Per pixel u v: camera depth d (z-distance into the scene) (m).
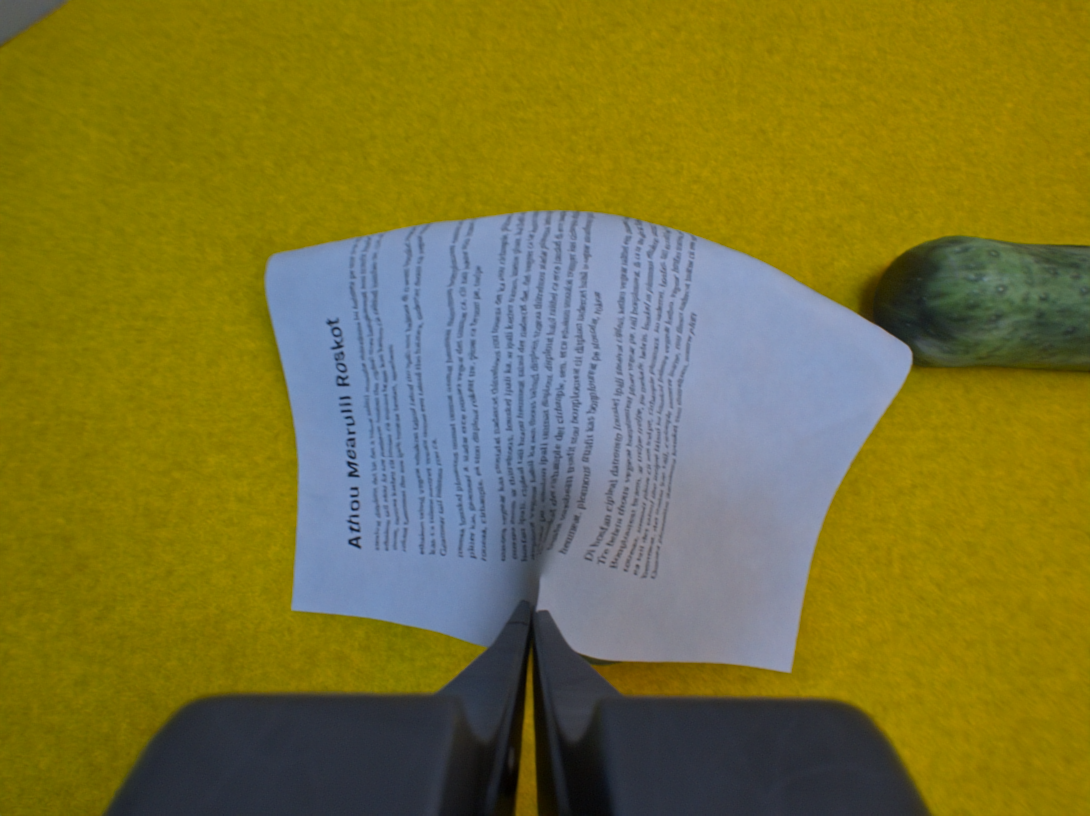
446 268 0.182
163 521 0.208
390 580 0.184
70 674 0.196
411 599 0.177
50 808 0.187
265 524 0.208
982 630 0.204
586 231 0.183
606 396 0.152
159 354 0.222
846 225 0.239
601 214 0.194
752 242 0.236
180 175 0.239
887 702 0.198
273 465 0.213
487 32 0.257
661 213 0.239
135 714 0.194
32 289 0.227
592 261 0.175
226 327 0.225
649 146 0.246
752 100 0.251
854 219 0.239
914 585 0.207
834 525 0.211
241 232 0.234
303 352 0.204
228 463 0.213
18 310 0.225
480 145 0.244
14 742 0.191
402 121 0.246
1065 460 0.218
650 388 0.164
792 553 0.204
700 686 0.198
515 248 0.179
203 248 0.232
